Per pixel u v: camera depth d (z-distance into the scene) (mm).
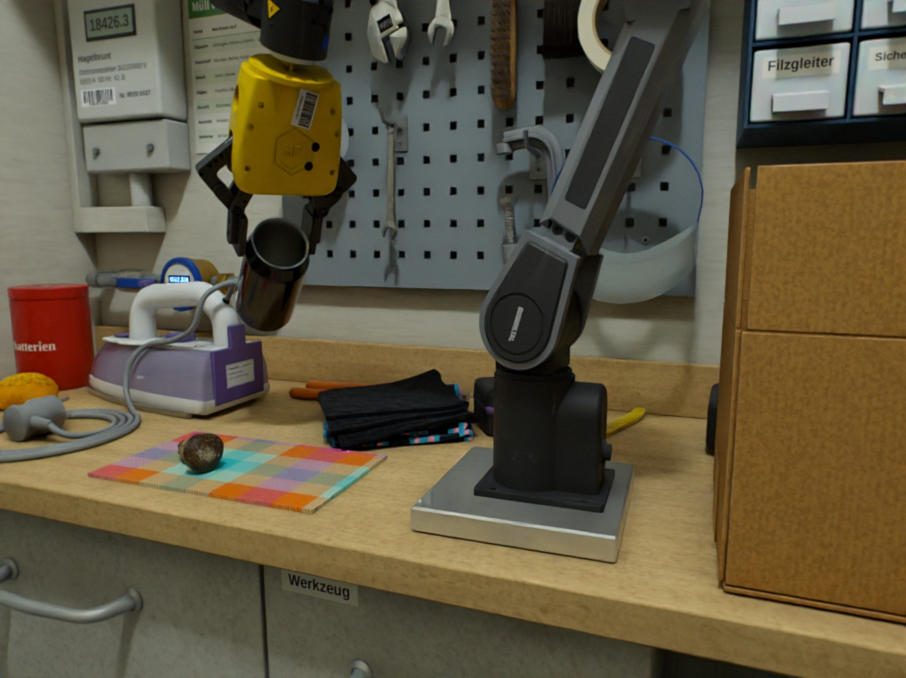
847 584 369
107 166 1005
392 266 891
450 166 842
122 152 991
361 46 862
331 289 952
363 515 508
